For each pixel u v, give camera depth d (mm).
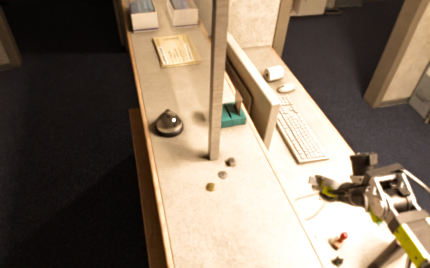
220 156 848
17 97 2721
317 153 1324
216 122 736
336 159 1332
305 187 1226
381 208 633
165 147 865
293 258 658
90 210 1969
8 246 1781
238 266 643
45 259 1741
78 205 1991
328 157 1323
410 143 2456
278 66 1690
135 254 1781
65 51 3255
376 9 4269
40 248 1785
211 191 767
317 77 3046
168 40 1254
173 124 874
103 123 2518
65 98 2723
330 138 1418
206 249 666
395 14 4196
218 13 544
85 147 2334
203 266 641
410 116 2686
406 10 2163
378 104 2723
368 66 3215
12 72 2985
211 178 795
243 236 688
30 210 1954
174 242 675
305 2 3709
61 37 3460
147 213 1071
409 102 2777
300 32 3677
